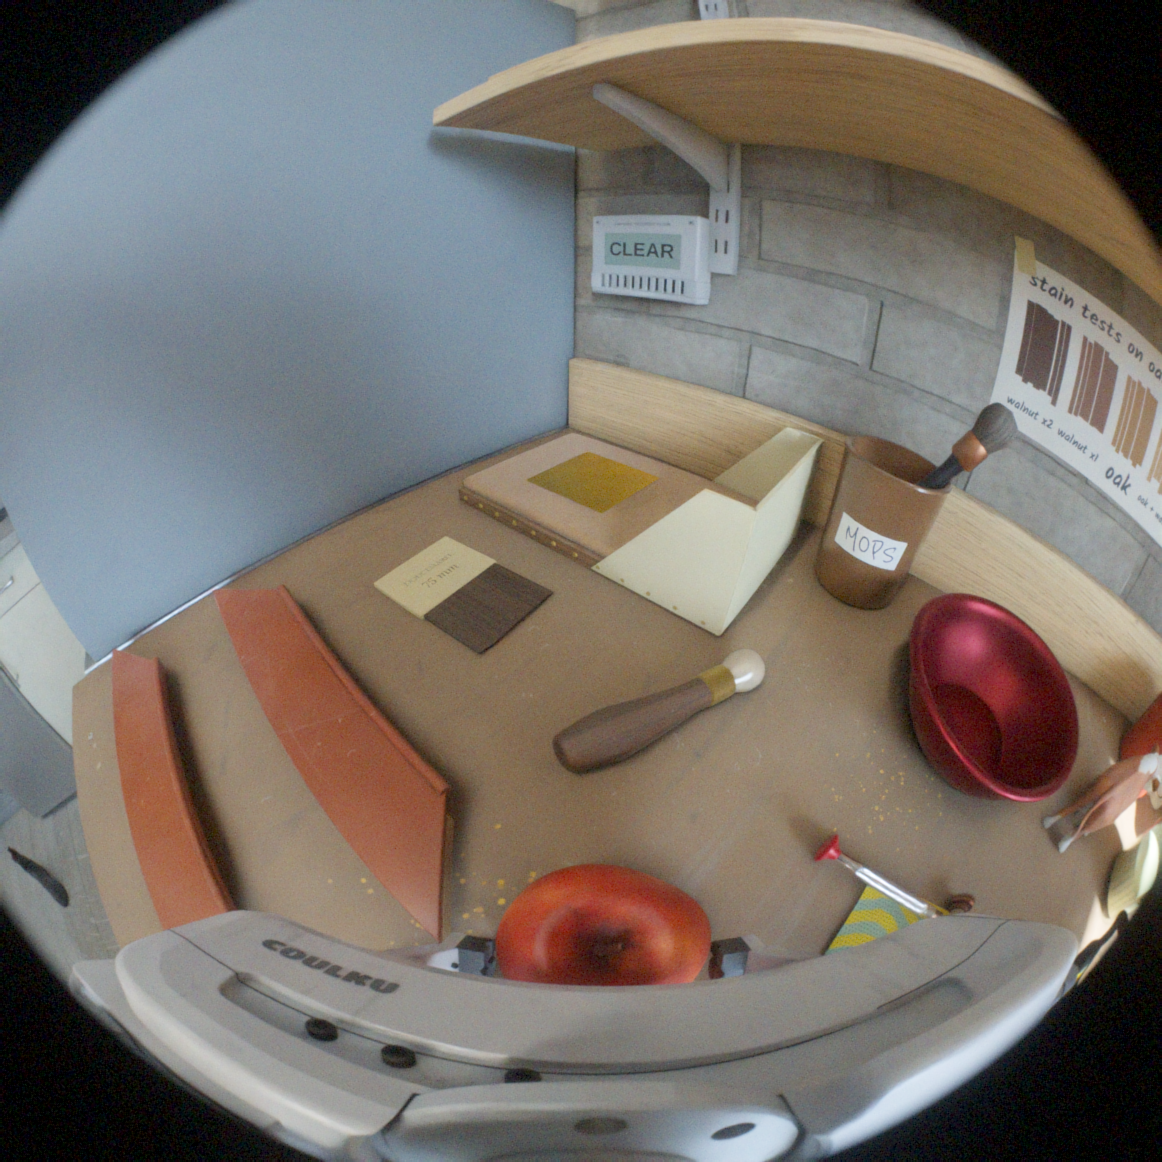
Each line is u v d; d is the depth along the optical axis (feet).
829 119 0.410
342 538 1.163
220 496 0.909
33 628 1.688
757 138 0.659
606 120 0.694
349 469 1.187
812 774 0.621
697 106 0.532
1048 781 0.334
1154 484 0.301
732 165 0.803
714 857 0.526
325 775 0.557
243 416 0.871
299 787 0.589
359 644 0.861
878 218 0.665
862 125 0.374
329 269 0.836
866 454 0.928
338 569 1.055
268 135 0.458
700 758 0.671
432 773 0.573
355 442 1.162
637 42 0.300
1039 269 0.385
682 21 0.466
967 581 0.899
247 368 0.819
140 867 0.347
